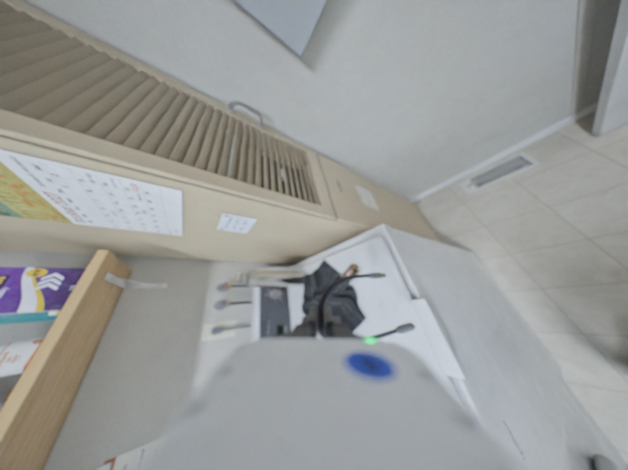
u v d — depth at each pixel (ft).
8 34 0.947
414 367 0.231
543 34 1.599
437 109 2.165
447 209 3.644
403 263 1.326
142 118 1.144
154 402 1.696
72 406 1.460
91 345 1.552
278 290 2.511
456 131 2.497
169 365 1.881
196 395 0.193
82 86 1.022
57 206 1.141
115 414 1.547
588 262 2.221
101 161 0.881
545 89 2.065
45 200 1.078
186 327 2.127
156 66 1.547
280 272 2.044
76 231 1.474
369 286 1.417
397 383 0.198
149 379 1.756
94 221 1.347
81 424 1.438
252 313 2.389
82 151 0.819
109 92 1.116
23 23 1.018
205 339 2.153
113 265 1.622
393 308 1.219
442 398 0.180
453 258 2.210
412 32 1.503
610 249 2.118
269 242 2.178
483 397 0.975
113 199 1.130
